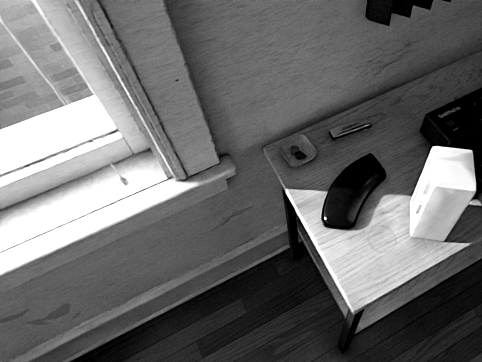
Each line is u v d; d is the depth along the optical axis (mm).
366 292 765
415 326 1382
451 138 874
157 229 1055
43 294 1026
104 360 1357
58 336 1225
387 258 800
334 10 783
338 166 923
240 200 1149
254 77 814
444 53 1089
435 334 1365
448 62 1135
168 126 771
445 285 1454
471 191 650
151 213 957
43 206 890
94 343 1364
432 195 679
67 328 1221
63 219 871
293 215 1227
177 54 660
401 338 1362
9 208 890
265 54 782
